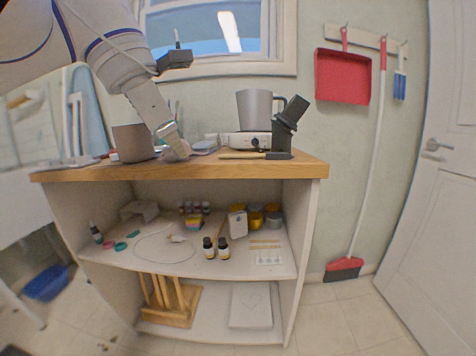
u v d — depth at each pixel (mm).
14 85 72
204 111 591
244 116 406
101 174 244
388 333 566
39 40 59
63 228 314
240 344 583
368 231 840
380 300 760
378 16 457
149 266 367
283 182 651
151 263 378
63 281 630
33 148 545
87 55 124
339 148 667
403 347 481
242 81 559
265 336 570
